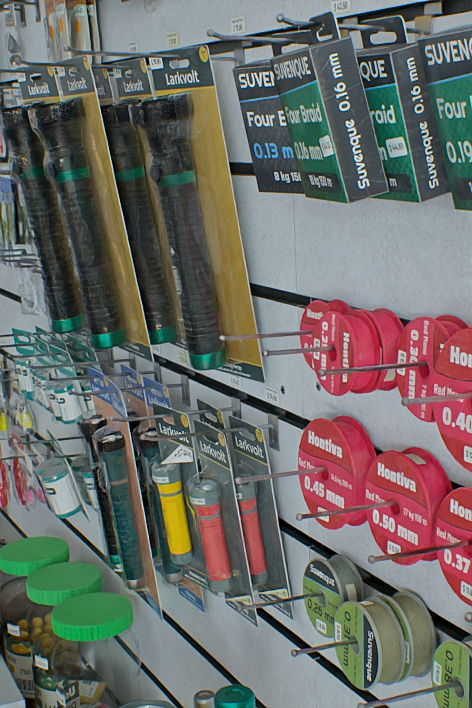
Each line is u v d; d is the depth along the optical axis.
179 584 1.299
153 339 1.163
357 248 0.877
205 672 1.303
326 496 0.908
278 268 0.999
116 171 1.117
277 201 0.983
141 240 1.136
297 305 0.979
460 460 0.686
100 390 1.274
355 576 0.928
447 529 0.763
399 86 0.707
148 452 1.214
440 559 0.773
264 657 1.147
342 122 0.694
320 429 0.909
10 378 1.939
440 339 0.747
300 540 1.039
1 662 1.472
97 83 1.206
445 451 0.810
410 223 0.808
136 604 1.496
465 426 0.679
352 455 0.879
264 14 0.956
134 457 1.294
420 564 0.861
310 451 0.927
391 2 0.791
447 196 0.765
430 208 0.784
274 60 0.756
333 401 0.945
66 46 0.934
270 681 1.142
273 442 1.052
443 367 0.695
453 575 0.760
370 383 0.816
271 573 1.073
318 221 0.925
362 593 0.921
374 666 0.828
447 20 0.738
